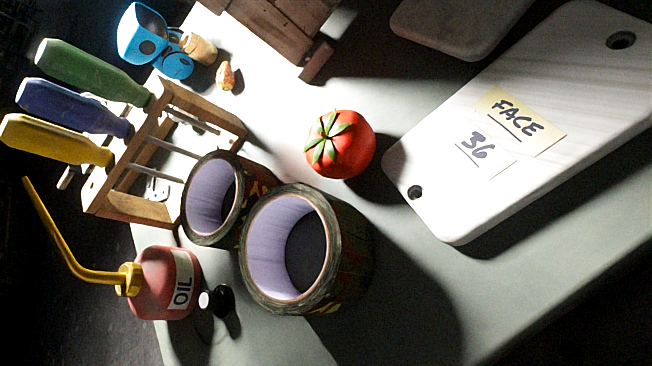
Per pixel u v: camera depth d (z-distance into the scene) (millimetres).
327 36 367
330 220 241
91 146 353
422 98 274
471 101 235
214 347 350
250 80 438
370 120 301
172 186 493
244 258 287
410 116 277
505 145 214
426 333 226
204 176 378
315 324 281
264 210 291
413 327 232
